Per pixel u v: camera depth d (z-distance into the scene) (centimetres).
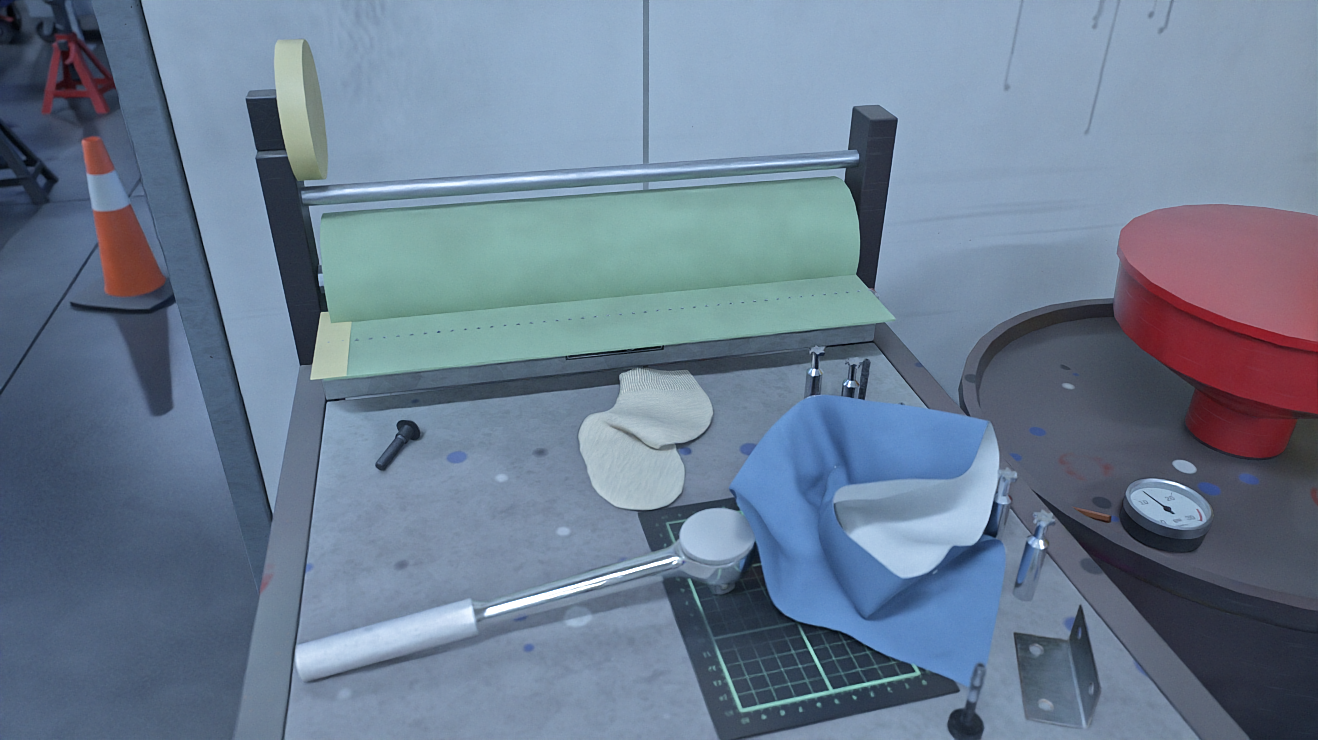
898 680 51.4
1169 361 76.9
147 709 158.7
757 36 93.7
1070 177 110.0
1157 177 112.7
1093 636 54.6
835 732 48.9
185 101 85.2
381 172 92.3
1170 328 75.9
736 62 94.5
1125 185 112.3
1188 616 71.7
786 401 74.9
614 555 59.8
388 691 50.8
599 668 52.3
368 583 57.5
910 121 102.0
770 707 49.8
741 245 79.1
